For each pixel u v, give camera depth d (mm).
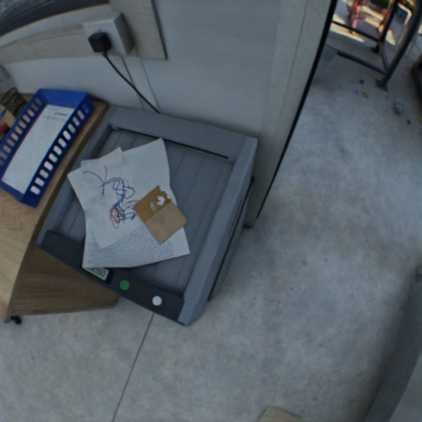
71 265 431
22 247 492
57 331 1106
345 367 960
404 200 1224
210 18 300
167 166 518
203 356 1045
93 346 1077
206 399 968
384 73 1419
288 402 930
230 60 371
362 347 984
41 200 531
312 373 972
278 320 1080
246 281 1154
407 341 871
